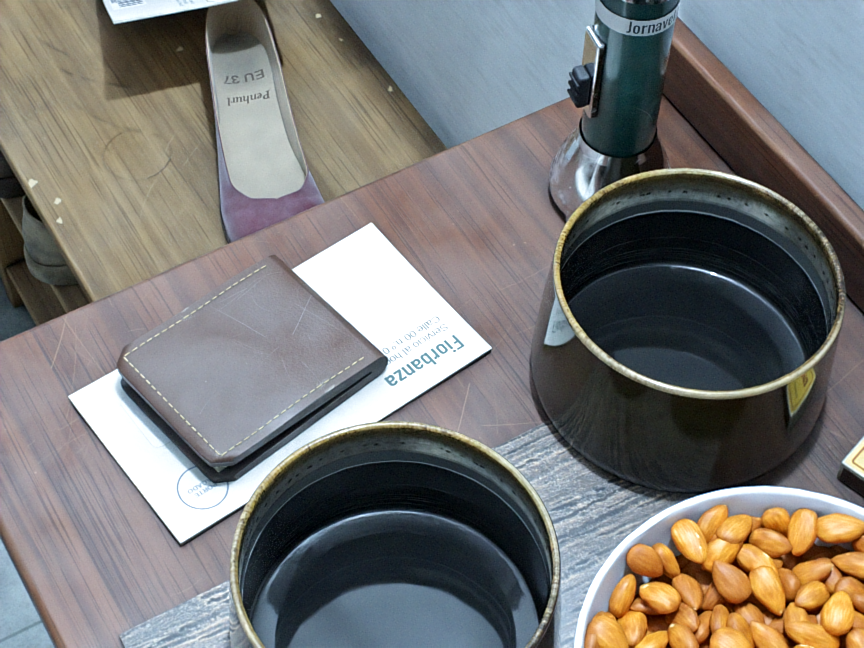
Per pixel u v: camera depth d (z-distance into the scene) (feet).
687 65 3.143
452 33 4.276
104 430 2.795
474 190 3.126
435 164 3.162
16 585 5.552
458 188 3.128
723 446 2.628
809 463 2.786
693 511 2.495
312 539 2.654
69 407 2.833
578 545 2.680
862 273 2.913
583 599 2.624
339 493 2.617
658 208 2.876
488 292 2.986
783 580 2.470
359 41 4.740
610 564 2.424
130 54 4.700
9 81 4.633
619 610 2.442
